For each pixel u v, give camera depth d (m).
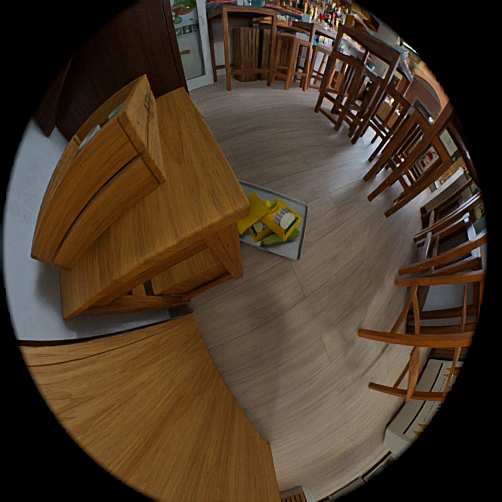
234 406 0.399
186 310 0.583
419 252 0.651
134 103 0.056
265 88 1.178
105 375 0.085
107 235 0.100
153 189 0.110
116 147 0.056
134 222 0.103
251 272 0.630
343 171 0.806
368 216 0.716
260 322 0.575
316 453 0.275
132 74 0.112
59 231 0.050
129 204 0.103
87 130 0.100
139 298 0.266
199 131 0.133
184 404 0.202
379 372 0.438
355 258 0.645
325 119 1.011
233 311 0.587
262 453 0.244
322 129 0.942
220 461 0.113
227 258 0.239
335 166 0.814
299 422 0.407
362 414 0.344
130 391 0.109
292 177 0.766
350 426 0.326
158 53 0.103
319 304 0.590
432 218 0.494
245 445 0.234
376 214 0.724
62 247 0.061
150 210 0.106
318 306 0.588
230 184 0.111
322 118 1.011
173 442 0.093
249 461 0.163
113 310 0.174
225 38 0.512
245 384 0.495
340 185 0.768
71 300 0.078
